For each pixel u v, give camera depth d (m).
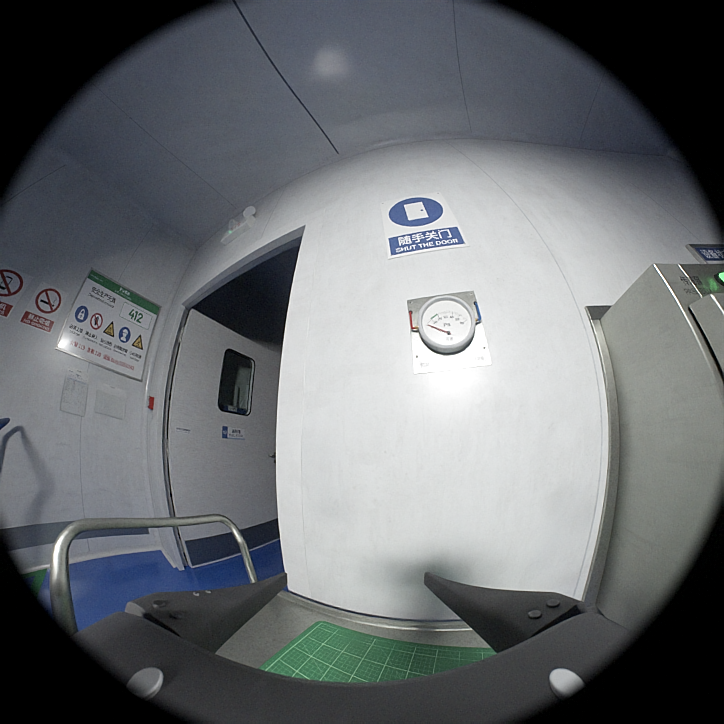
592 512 0.174
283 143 0.826
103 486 0.560
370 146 0.908
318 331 0.605
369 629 0.233
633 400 0.153
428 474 0.399
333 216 0.756
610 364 0.240
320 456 0.503
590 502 0.189
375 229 0.640
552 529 0.222
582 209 0.309
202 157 0.705
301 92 0.428
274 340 2.888
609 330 0.235
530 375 0.361
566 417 0.296
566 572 0.140
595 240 0.285
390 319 0.528
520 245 0.426
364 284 0.589
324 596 0.367
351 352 0.546
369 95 0.478
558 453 0.285
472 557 0.290
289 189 1.091
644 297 0.101
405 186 0.663
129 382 1.043
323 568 0.405
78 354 0.551
